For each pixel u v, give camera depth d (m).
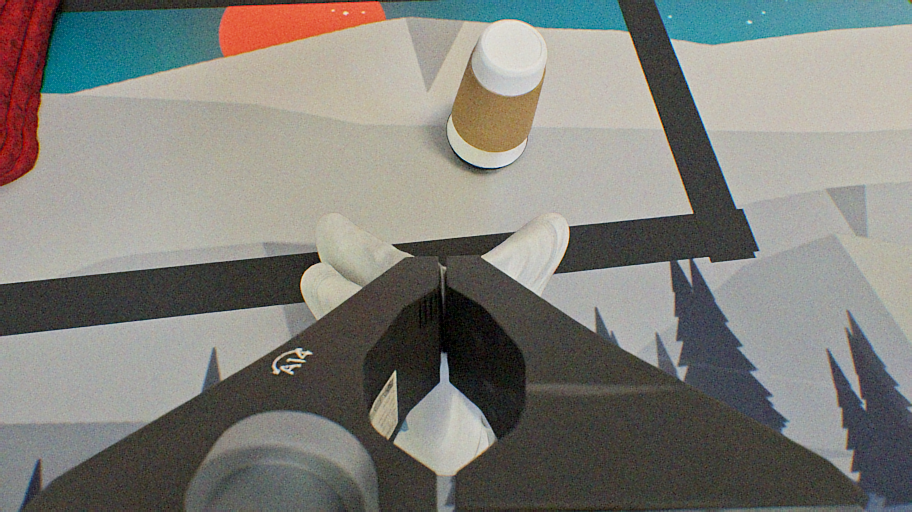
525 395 0.062
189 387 0.294
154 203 0.338
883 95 0.416
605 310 0.328
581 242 0.346
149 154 0.352
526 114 0.302
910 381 0.322
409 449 0.190
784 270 0.347
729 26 0.436
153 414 0.287
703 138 0.387
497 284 0.099
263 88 0.380
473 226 0.346
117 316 0.307
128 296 0.312
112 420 0.284
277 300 0.317
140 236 0.328
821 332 0.331
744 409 0.308
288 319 0.313
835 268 0.350
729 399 0.310
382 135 0.370
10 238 0.322
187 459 0.051
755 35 0.434
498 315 0.085
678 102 0.399
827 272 0.349
